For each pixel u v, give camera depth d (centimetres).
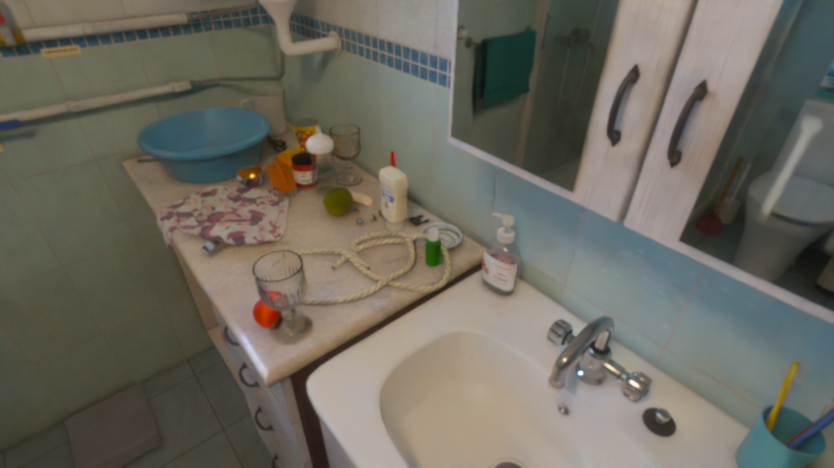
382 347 80.6
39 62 112.4
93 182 132.1
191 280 165.3
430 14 88.2
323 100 135.7
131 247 147.8
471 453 78.5
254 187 119.9
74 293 142.8
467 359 87.5
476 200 98.5
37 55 111.6
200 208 111.6
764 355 63.1
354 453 64.8
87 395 161.5
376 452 64.9
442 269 93.9
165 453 150.8
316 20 121.7
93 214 136.0
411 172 113.8
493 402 86.0
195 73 136.6
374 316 83.5
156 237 151.7
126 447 150.0
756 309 61.7
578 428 74.7
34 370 145.5
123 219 142.2
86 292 145.0
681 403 71.9
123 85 126.1
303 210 112.0
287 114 160.6
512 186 88.5
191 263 95.3
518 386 82.9
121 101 123.8
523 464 77.0
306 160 116.7
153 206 113.5
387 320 86.8
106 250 143.2
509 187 89.2
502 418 83.6
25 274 131.5
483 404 85.9
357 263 93.1
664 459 64.5
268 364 73.7
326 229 105.4
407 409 82.4
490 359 85.4
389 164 120.5
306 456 91.0
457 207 104.6
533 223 87.9
